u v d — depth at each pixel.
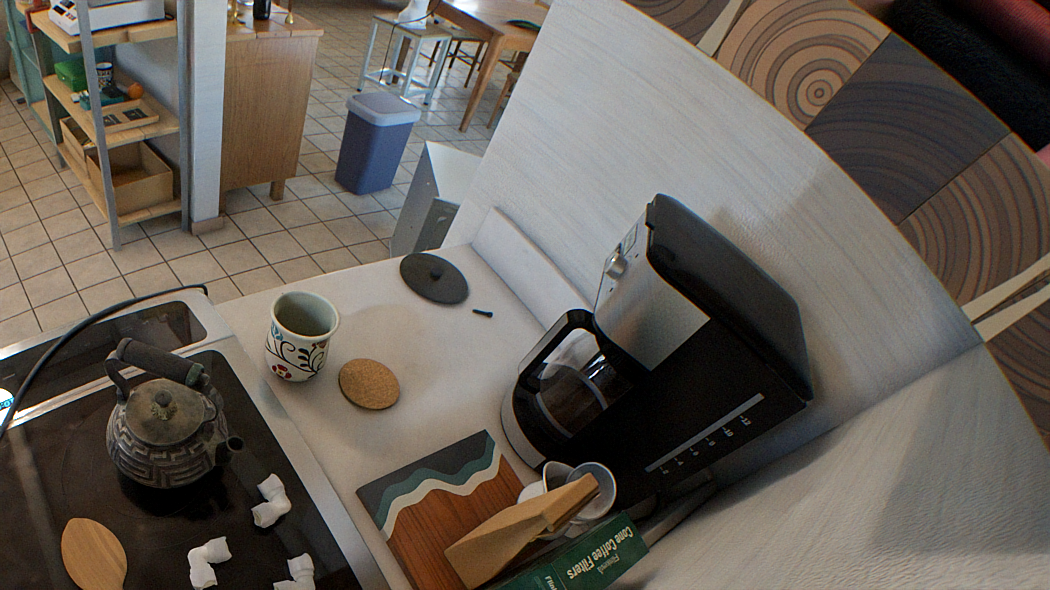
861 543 0.137
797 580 0.166
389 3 3.372
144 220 2.025
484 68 1.961
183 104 1.409
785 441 0.421
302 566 0.566
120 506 0.615
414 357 0.703
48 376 0.678
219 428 0.565
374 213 2.077
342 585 0.590
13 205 2.081
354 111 1.725
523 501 0.564
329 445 0.655
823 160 0.225
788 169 0.265
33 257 1.957
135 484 0.624
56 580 0.589
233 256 1.952
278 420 0.653
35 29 1.277
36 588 0.586
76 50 1.108
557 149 0.533
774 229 0.318
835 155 0.061
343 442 0.657
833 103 0.053
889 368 0.257
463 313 0.736
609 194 0.503
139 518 0.611
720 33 0.068
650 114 0.376
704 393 0.373
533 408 0.626
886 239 0.206
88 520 0.601
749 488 0.418
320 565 0.596
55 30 1.123
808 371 0.287
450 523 0.611
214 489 0.623
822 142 0.062
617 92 0.394
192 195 1.821
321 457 0.650
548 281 0.676
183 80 1.316
